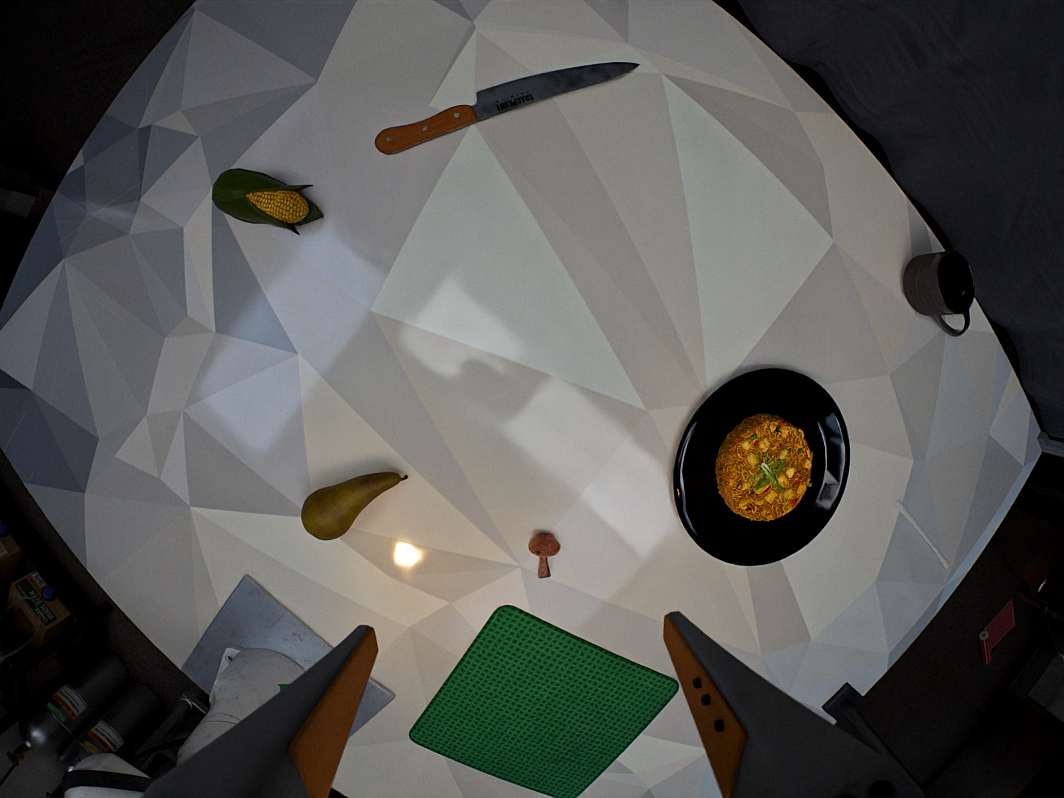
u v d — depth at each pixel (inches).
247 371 22.82
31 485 23.40
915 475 24.00
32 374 22.52
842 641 25.19
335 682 3.88
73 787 9.86
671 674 25.09
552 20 20.90
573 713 25.20
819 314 22.86
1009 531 44.95
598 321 22.80
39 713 38.35
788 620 24.85
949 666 60.50
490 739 25.38
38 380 22.58
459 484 23.60
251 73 20.86
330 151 21.61
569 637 24.56
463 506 23.73
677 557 24.21
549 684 24.91
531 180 21.99
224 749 2.62
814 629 25.00
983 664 61.04
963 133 15.64
